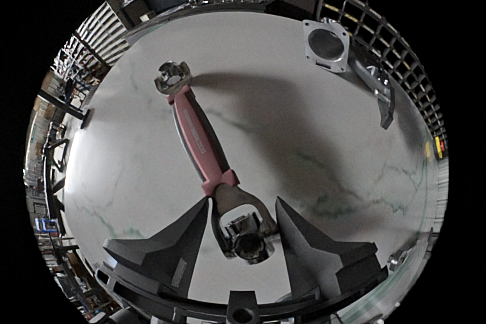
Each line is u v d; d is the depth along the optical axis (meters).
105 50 0.593
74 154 0.193
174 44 0.197
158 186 0.147
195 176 0.144
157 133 0.158
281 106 0.148
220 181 0.111
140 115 0.168
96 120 0.190
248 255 0.090
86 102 1.107
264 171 0.138
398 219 0.101
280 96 0.150
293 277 0.067
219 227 0.108
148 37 0.239
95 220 0.152
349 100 0.141
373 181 0.121
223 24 0.197
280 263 0.121
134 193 0.149
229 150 0.145
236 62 0.166
